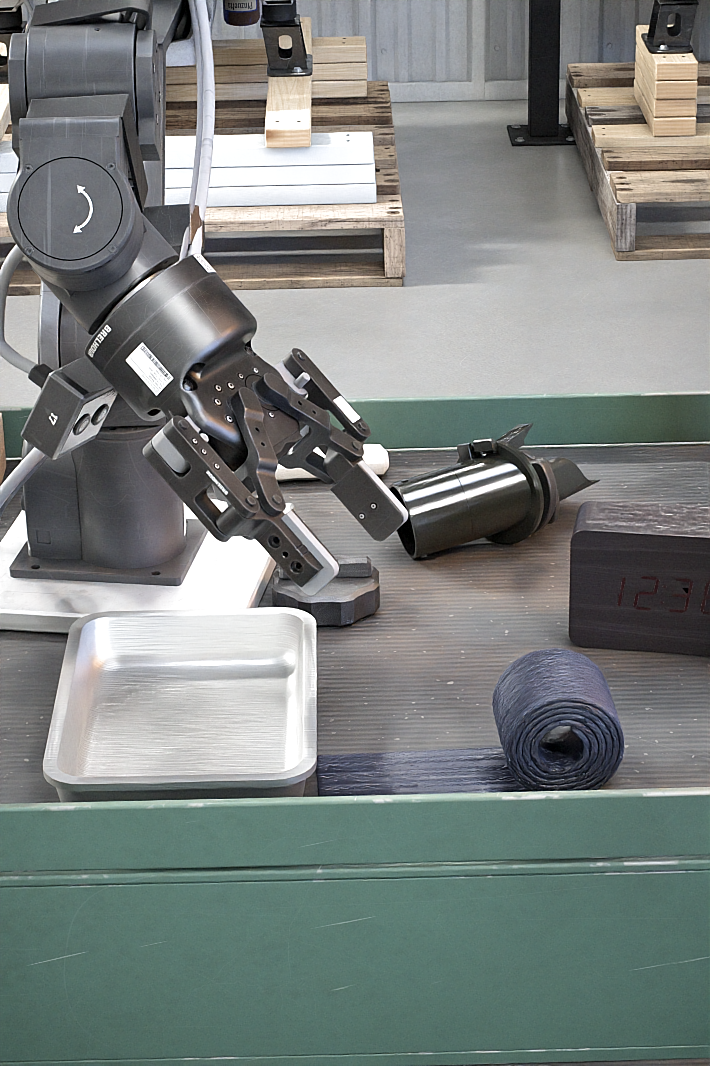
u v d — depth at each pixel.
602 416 1.555
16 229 1.106
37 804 1.105
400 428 1.557
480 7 5.575
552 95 5.306
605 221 4.719
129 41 1.170
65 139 1.108
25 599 1.346
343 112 5.083
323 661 1.301
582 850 1.115
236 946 1.136
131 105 1.170
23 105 1.169
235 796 1.140
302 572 1.143
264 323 4.308
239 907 1.127
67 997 1.148
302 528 1.145
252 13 4.949
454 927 1.133
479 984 1.147
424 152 5.281
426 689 1.270
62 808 1.103
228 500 1.125
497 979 1.146
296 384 1.229
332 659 1.303
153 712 1.245
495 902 1.128
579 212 4.865
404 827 1.109
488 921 1.132
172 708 1.249
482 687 1.271
